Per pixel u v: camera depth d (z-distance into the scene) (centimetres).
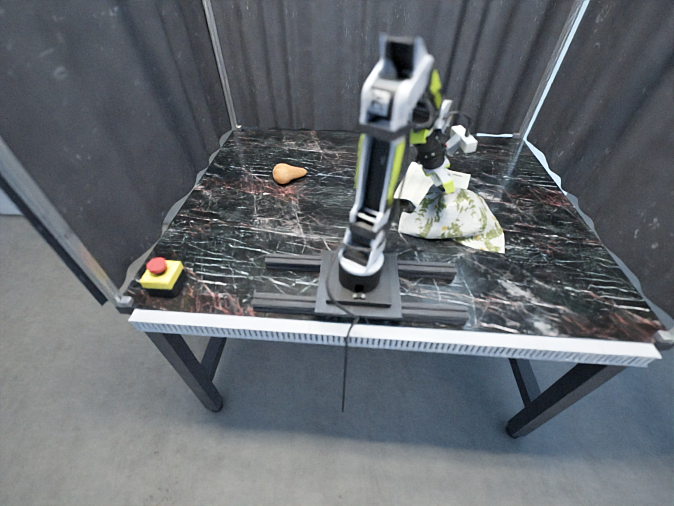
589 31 98.2
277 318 71.2
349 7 107.4
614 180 86.0
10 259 187.2
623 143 82.8
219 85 125.4
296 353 143.9
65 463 114.7
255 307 71.5
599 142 91.5
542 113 120.3
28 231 204.8
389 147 55.0
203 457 115.6
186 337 150.1
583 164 96.9
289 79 124.9
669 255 70.5
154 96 84.9
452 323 69.0
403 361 140.8
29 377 137.1
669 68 72.0
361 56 117.5
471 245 86.6
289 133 136.1
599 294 74.8
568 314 70.9
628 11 84.1
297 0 108.0
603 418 123.8
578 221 93.5
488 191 104.6
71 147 62.1
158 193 92.7
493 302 73.4
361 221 63.7
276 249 86.3
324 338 69.8
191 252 85.7
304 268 79.8
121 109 76.1
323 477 111.1
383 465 113.5
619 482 109.4
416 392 131.3
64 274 178.6
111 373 138.0
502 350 67.8
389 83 46.0
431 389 132.1
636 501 105.8
